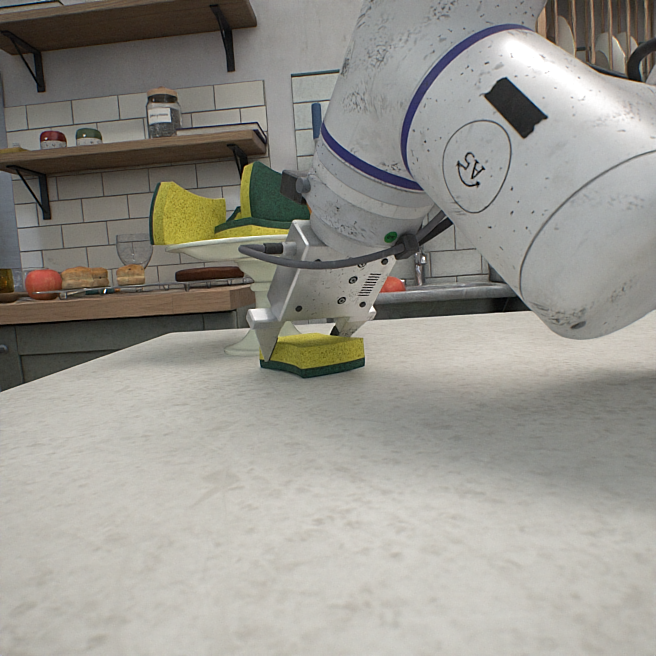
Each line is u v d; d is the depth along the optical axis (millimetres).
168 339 840
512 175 231
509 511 192
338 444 280
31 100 1664
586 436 265
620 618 131
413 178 319
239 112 1606
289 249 408
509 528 180
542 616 134
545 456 243
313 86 1583
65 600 155
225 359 596
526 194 225
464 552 167
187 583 160
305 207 644
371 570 161
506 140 234
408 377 435
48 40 1567
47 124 1655
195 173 1635
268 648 130
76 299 1142
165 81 1625
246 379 473
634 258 204
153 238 585
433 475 230
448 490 214
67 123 1650
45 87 1656
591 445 252
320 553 172
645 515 182
